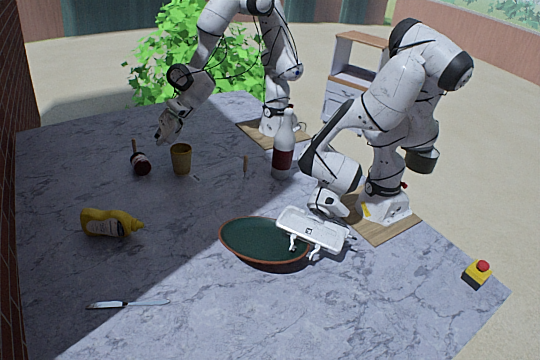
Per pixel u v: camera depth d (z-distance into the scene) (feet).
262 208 3.955
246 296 2.961
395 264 3.435
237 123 5.559
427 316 2.926
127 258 3.137
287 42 4.484
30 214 3.416
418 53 2.375
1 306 2.476
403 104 2.427
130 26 21.504
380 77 2.442
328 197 3.161
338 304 2.980
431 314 2.946
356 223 3.857
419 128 3.209
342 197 4.228
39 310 2.529
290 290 3.062
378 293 3.114
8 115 4.885
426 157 9.523
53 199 3.663
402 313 2.942
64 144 4.630
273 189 4.269
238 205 3.953
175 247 3.330
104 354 2.340
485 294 3.169
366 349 2.628
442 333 2.780
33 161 4.216
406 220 3.986
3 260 2.929
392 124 2.566
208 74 3.944
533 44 23.197
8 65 5.599
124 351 2.390
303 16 28.437
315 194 3.276
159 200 3.873
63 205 3.606
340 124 2.760
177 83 3.902
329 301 2.999
